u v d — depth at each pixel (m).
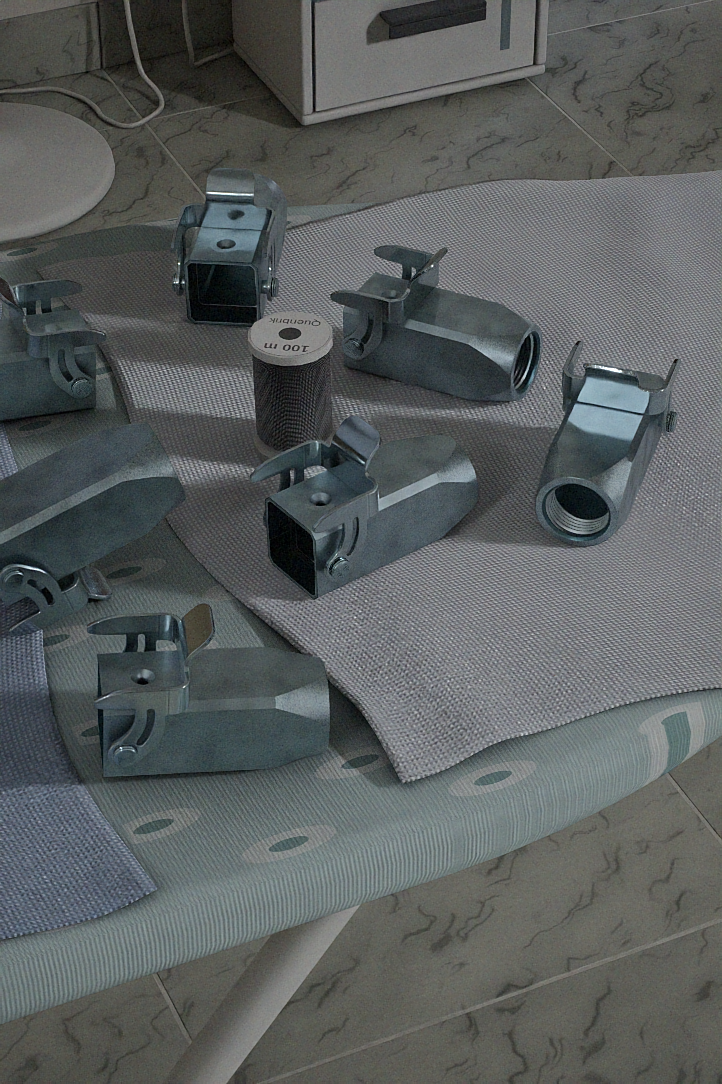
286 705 0.666
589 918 1.829
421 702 0.699
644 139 2.763
